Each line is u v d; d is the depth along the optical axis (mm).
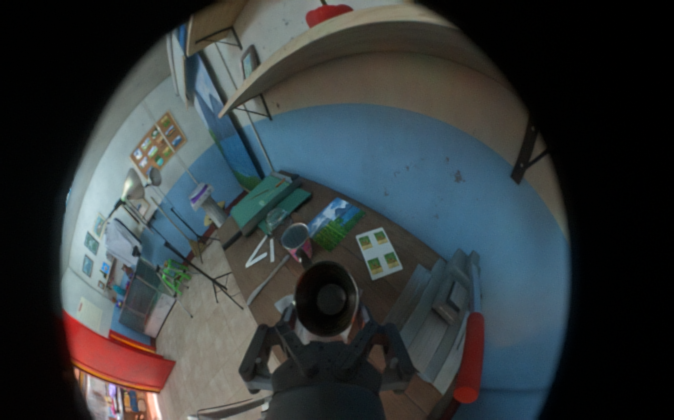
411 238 405
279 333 130
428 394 227
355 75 177
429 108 136
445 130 143
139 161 705
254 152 920
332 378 89
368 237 447
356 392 57
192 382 1172
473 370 68
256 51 190
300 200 580
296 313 169
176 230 1712
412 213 363
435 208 286
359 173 426
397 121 211
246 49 182
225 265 1769
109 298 824
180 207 1603
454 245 291
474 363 72
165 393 1161
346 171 463
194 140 1232
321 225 516
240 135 854
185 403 1058
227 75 340
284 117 444
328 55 128
